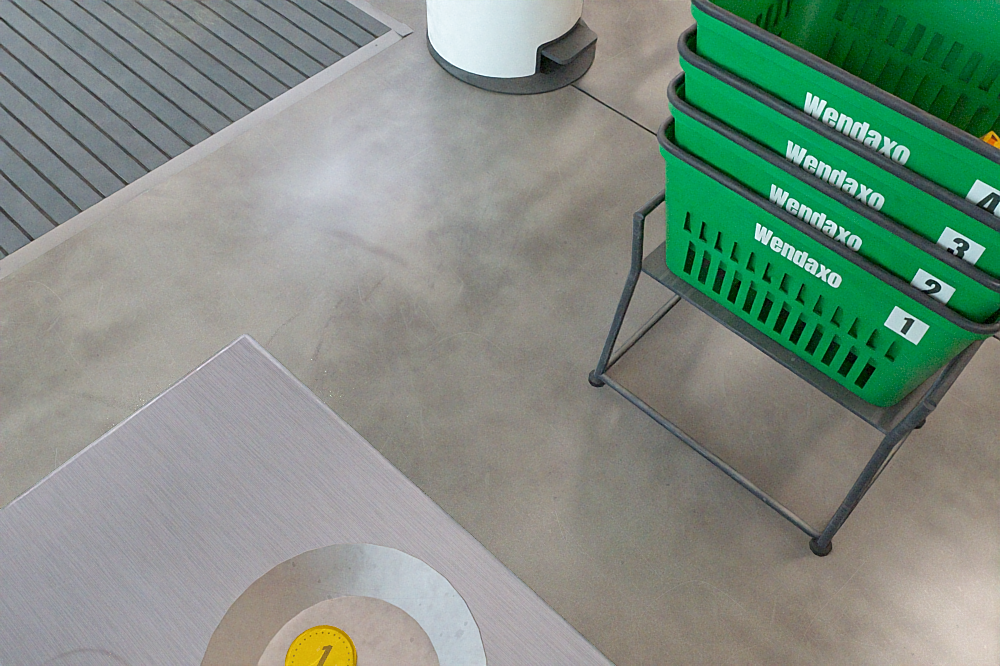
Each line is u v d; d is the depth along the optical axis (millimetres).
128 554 354
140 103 1854
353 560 342
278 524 363
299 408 396
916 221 873
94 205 1677
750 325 1181
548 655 335
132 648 333
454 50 1893
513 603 346
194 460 379
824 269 994
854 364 1076
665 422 1406
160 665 329
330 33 2005
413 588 339
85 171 1729
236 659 323
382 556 342
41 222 1648
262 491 372
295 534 361
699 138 1005
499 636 339
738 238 1068
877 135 845
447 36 1880
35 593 344
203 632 337
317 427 390
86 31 1987
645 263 1240
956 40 1012
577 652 336
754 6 1013
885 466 1374
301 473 377
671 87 995
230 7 2053
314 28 2015
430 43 1968
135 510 365
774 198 985
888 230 885
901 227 877
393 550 341
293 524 363
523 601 347
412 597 339
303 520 364
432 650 332
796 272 1034
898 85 1091
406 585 340
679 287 1216
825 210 941
